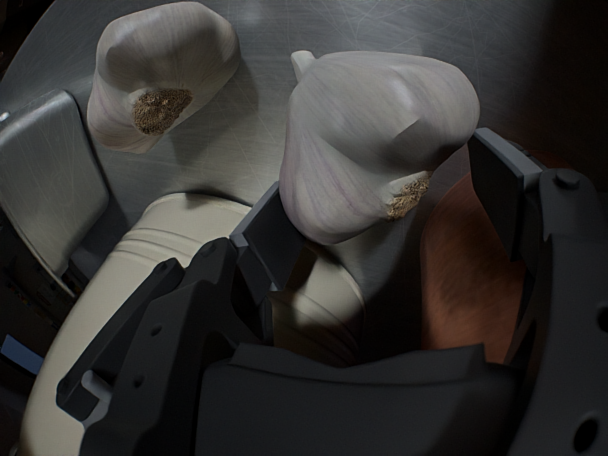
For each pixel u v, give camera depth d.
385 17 0.063
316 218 0.060
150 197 0.170
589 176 0.061
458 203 0.089
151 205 0.165
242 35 0.079
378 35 0.068
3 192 0.065
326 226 0.061
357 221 0.063
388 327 0.202
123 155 0.147
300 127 0.057
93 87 0.054
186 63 0.058
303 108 0.055
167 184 0.153
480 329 0.051
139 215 0.195
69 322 0.081
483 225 0.070
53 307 1.714
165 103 0.066
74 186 0.137
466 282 0.066
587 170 0.060
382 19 0.064
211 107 0.106
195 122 0.114
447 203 0.097
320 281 0.138
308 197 0.060
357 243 0.141
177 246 0.116
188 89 0.069
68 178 0.129
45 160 0.102
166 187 0.156
